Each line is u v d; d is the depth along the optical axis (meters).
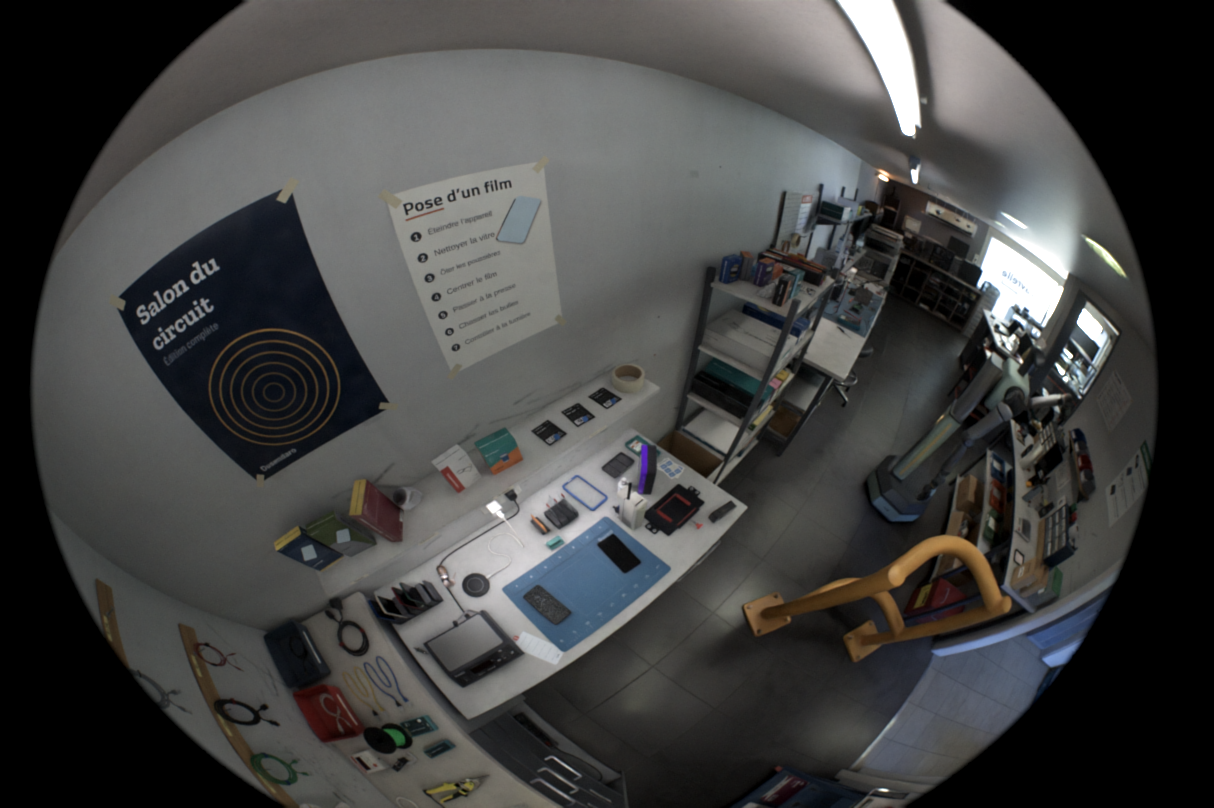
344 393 0.535
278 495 0.506
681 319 1.224
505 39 0.266
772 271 1.115
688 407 1.829
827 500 1.883
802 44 0.190
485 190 0.500
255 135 0.181
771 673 1.106
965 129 0.188
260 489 0.467
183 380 0.275
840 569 1.504
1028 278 2.121
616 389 1.016
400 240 0.459
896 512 1.571
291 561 0.588
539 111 0.447
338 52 0.142
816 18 0.103
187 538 0.321
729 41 0.253
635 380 0.980
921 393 2.572
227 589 0.427
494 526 1.119
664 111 0.596
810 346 1.720
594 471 1.300
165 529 0.267
